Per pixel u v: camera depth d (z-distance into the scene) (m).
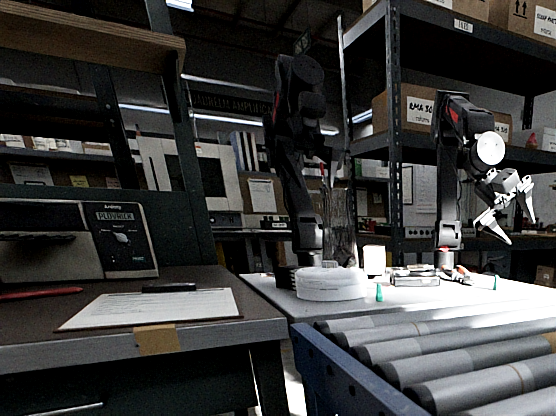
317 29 6.552
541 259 4.944
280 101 0.897
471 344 0.583
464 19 1.615
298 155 1.050
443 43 1.849
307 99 0.742
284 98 0.810
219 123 7.412
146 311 0.629
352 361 0.480
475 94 5.532
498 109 5.244
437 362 0.475
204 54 6.976
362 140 1.851
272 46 6.748
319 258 1.026
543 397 0.379
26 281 0.830
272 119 1.002
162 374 0.615
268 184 3.563
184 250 1.186
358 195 4.018
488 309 0.779
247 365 0.680
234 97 7.396
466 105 0.930
